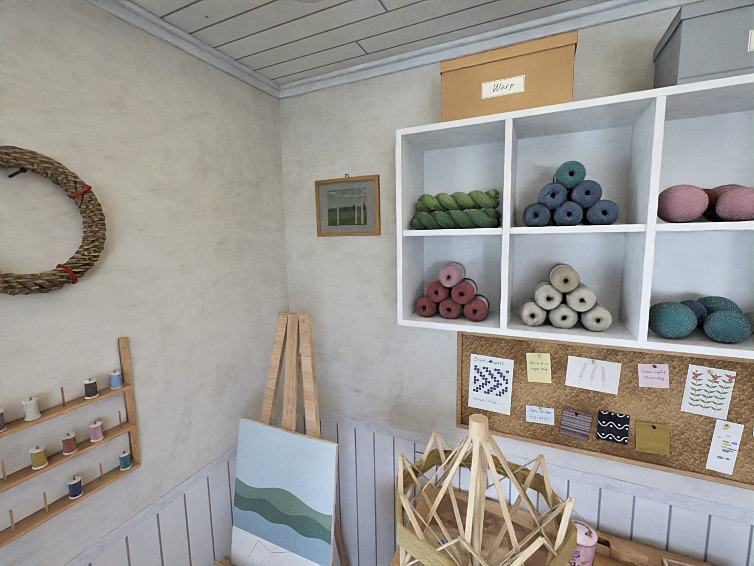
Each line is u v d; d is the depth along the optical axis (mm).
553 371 1209
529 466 1288
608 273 1103
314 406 1127
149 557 1110
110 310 983
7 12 774
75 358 912
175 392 1170
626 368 1117
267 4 994
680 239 1018
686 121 981
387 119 1366
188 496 1229
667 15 983
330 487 1072
